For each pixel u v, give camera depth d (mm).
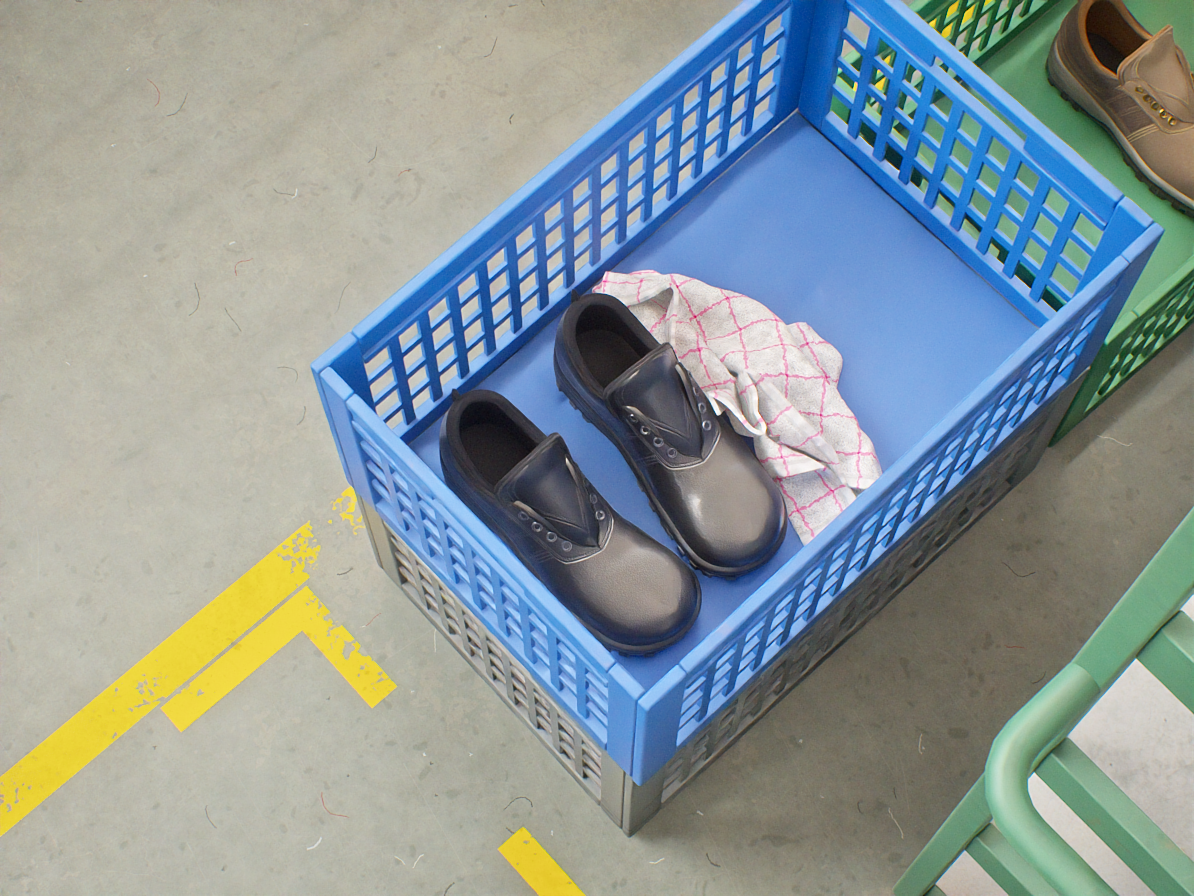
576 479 1940
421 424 2058
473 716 2297
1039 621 2325
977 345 2099
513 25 2587
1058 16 2568
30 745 2292
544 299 2067
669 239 2142
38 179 2524
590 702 1893
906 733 2285
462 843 2251
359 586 2348
